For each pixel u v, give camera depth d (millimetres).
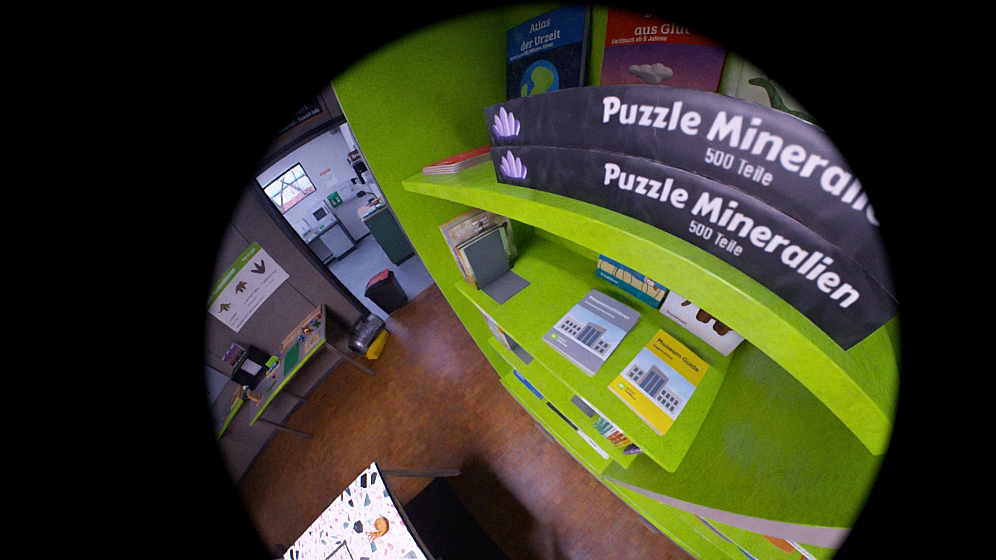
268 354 1198
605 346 447
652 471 419
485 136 400
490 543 941
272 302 1078
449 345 1997
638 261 121
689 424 364
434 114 287
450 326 2132
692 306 437
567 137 107
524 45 211
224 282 614
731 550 464
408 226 428
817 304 63
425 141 319
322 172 2511
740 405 266
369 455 1427
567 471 1345
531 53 222
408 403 1687
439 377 1812
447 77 237
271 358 1105
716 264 94
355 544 472
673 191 91
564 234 152
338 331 1806
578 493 1259
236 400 876
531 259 676
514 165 157
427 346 2015
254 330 1001
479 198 196
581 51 183
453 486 1313
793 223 55
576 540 1090
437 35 149
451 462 1410
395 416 1624
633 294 547
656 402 381
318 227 2952
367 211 2432
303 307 1366
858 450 56
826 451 83
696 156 68
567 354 444
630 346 470
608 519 1147
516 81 289
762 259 77
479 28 173
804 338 66
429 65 196
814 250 53
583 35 157
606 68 195
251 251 738
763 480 130
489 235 511
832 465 71
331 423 1589
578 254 673
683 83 154
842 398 57
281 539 830
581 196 138
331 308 1625
